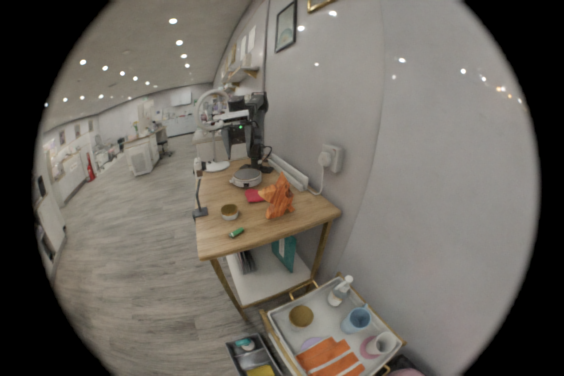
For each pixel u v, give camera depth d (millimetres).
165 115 5517
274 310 411
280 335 335
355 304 445
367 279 507
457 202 214
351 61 391
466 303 132
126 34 503
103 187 1946
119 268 777
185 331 588
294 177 777
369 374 183
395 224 390
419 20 127
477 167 155
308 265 953
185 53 2108
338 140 552
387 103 336
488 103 83
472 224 173
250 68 969
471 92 117
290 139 861
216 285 961
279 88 846
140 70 1950
